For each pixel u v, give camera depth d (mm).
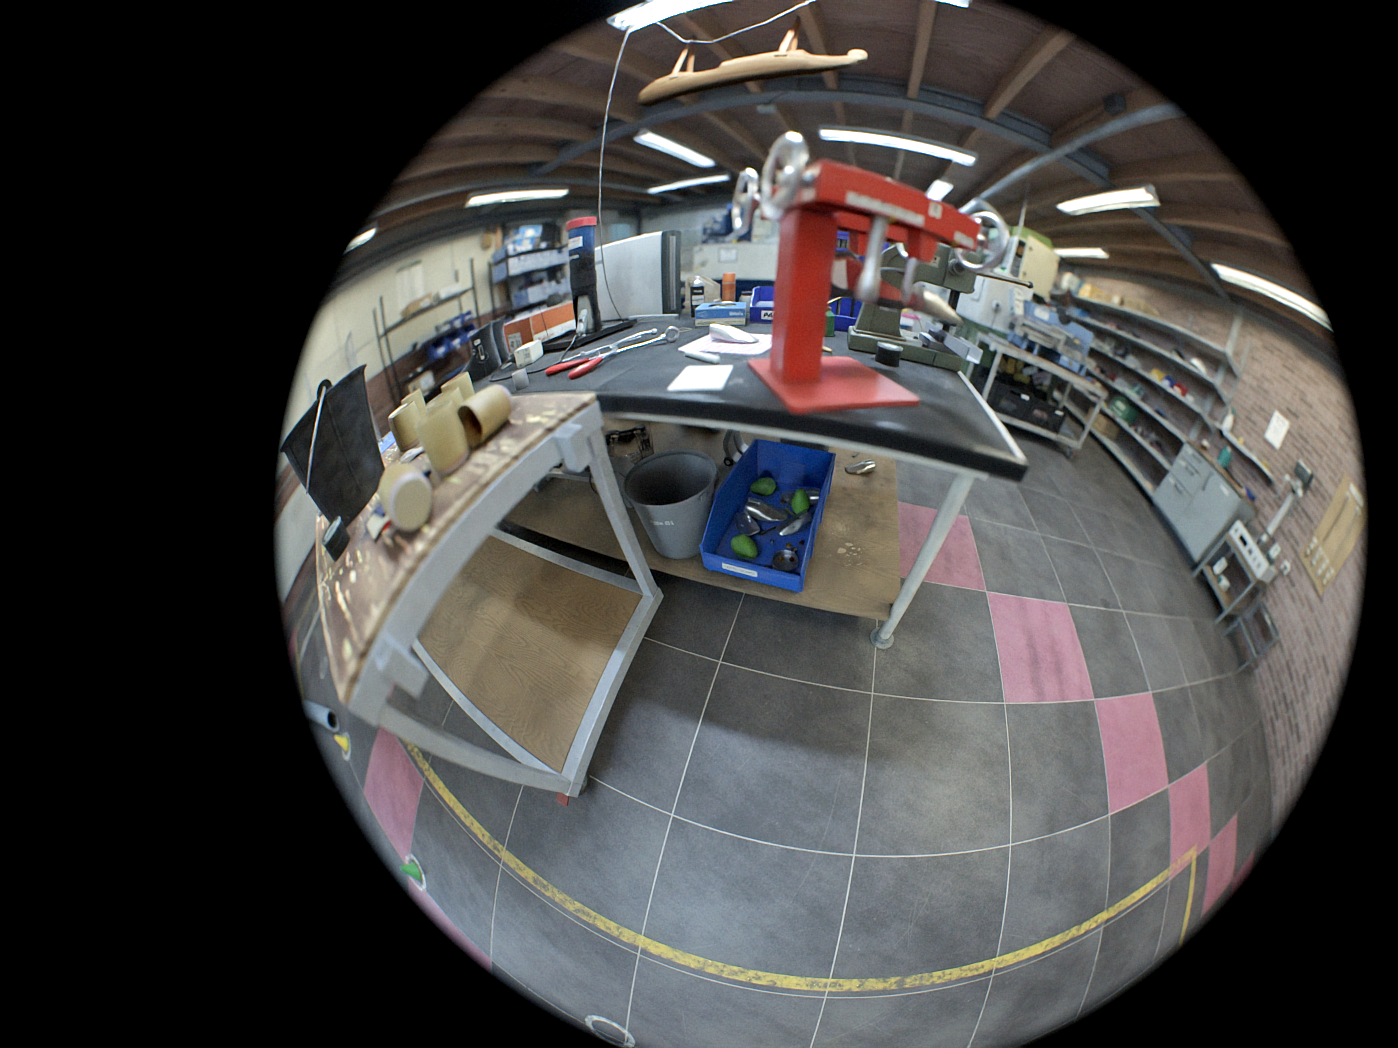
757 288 1110
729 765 717
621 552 971
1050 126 645
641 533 1044
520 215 1745
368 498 183
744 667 942
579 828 463
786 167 237
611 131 935
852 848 578
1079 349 2074
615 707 762
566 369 633
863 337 825
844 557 1083
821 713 865
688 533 913
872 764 761
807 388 533
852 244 504
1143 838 391
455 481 268
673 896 403
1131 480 2650
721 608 1083
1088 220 1707
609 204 3300
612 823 511
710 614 1059
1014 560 1429
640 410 516
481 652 578
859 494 1346
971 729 844
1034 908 352
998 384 2294
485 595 711
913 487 1757
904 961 296
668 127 1267
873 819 642
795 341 488
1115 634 1127
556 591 803
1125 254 2070
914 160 2215
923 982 223
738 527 1053
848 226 449
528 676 592
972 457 486
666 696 827
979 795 682
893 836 605
